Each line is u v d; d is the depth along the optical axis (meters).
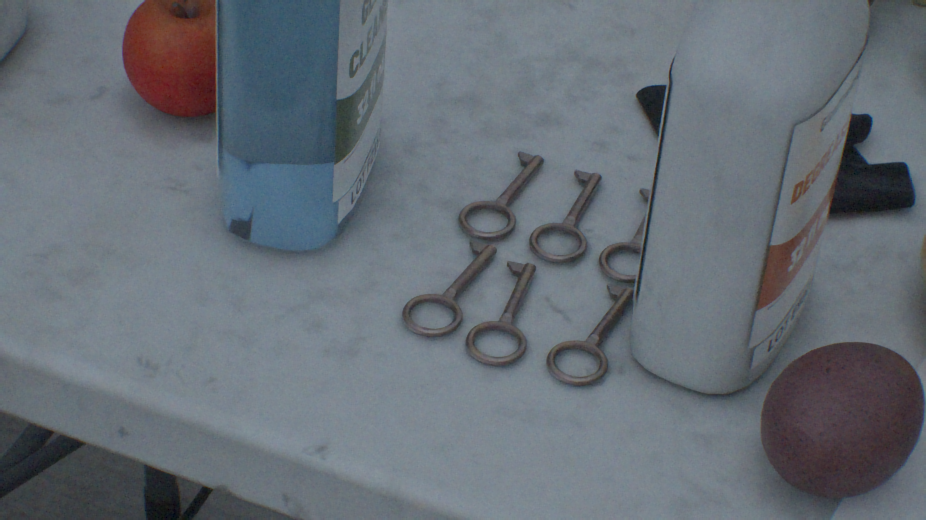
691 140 0.839
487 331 0.939
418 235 0.984
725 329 0.888
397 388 0.909
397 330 0.935
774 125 0.821
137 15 1.009
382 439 0.886
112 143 1.019
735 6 0.818
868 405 0.840
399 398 0.904
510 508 0.862
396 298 0.951
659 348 0.909
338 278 0.958
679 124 0.840
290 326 0.933
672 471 0.883
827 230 1.006
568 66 1.090
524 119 1.054
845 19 0.830
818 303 0.967
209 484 0.913
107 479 1.866
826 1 0.818
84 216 0.979
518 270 0.963
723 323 0.886
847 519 0.869
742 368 0.906
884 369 0.853
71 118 1.032
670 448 0.893
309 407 0.897
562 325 0.945
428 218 0.993
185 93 1.006
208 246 0.969
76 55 1.070
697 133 0.835
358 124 0.944
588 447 0.890
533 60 1.091
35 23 1.087
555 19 1.120
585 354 0.932
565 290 0.962
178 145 1.021
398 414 0.897
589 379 0.914
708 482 0.880
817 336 0.950
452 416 0.898
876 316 0.963
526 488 0.871
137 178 1.001
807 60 0.816
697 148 0.839
